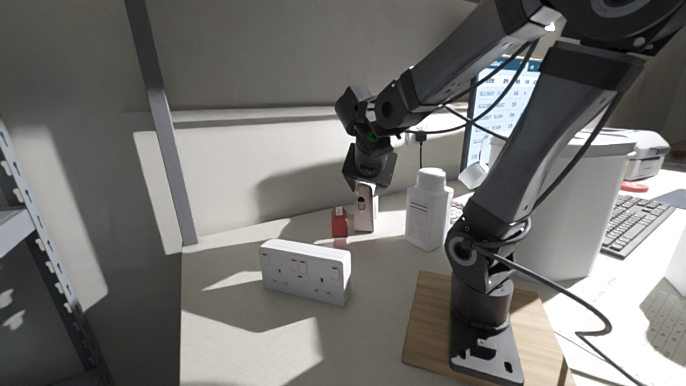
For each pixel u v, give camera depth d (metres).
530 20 0.245
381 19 0.760
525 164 0.266
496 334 0.342
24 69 0.464
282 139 0.716
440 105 0.375
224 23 0.585
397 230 0.676
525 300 0.412
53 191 0.525
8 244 0.419
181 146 0.609
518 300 0.412
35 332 0.572
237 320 0.408
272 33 0.635
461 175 0.608
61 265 0.546
